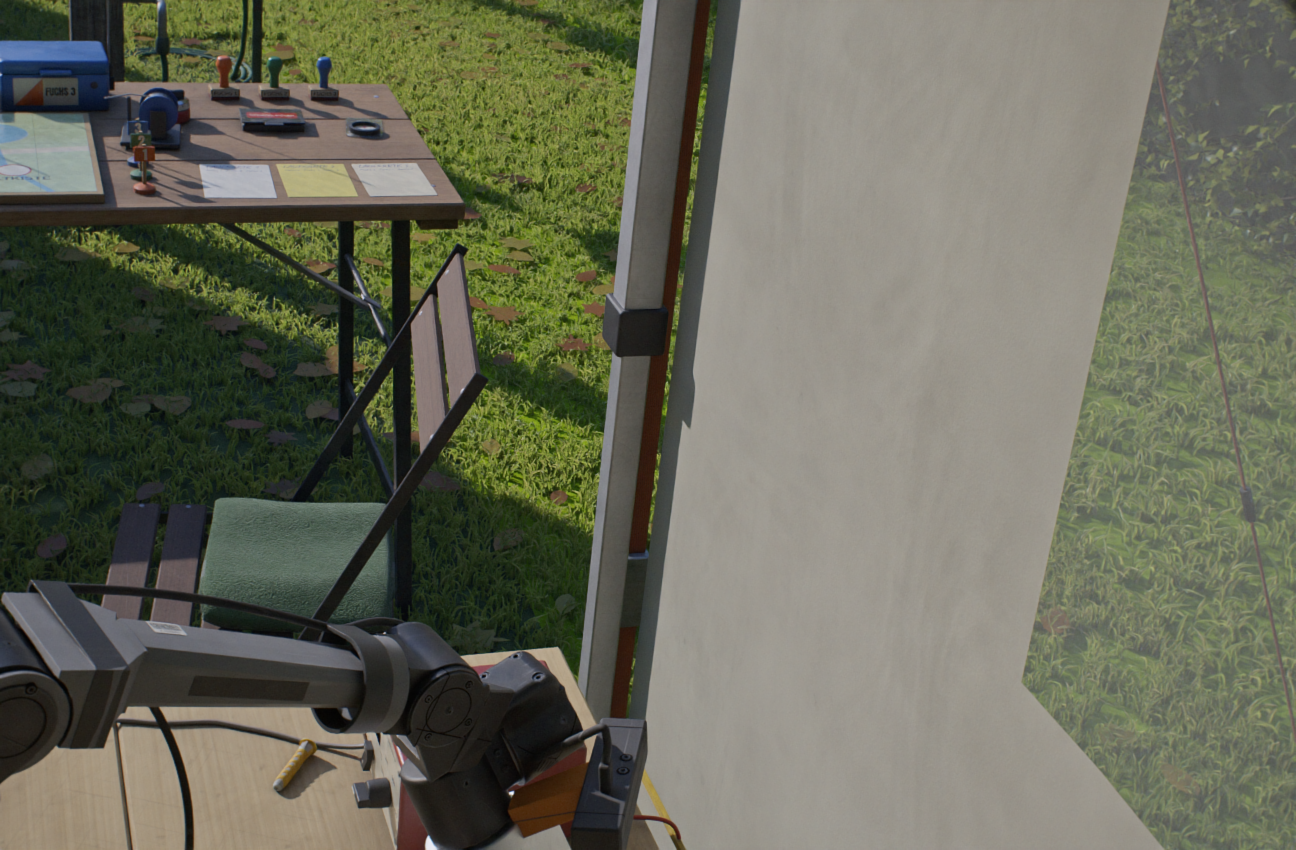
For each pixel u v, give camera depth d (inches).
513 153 213.81
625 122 228.53
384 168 117.16
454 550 134.93
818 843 62.63
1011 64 48.55
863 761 59.06
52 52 120.99
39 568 125.89
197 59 235.36
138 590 40.37
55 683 36.13
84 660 36.75
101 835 58.58
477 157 211.53
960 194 51.41
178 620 91.56
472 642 122.21
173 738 41.47
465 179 205.91
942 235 52.49
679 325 73.25
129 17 247.25
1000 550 50.51
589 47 257.90
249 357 158.58
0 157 110.51
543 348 166.49
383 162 118.25
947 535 53.11
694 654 73.55
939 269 52.74
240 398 152.47
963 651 52.72
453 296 94.16
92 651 37.07
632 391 74.83
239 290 171.53
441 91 232.18
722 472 69.65
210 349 159.90
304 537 96.23
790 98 62.04
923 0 53.05
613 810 43.70
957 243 51.70
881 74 55.76
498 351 165.07
